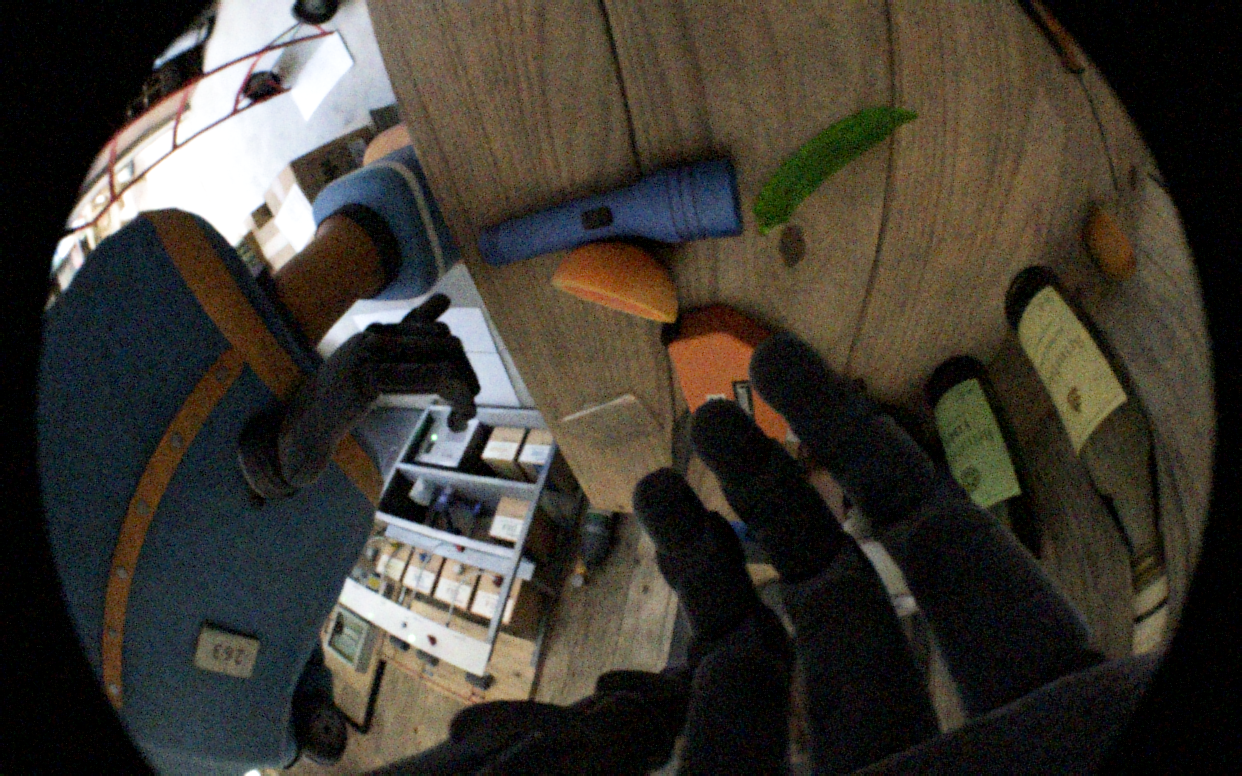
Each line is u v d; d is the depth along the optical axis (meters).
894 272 0.187
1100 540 0.110
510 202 0.209
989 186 0.111
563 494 2.046
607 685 0.059
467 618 1.642
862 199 0.158
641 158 0.174
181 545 0.091
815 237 0.188
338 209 0.282
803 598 0.059
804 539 0.063
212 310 0.107
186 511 0.098
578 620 1.578
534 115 0.158
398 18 0.091
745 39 0.104
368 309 1.514
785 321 0.244
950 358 0.220
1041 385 0.195
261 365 0.147
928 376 0.242
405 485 1.913
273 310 0.158
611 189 0.193
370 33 0.460
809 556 0.061
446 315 1.466
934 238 0.157
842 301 0.217
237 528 0.138
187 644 0.074
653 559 1.720
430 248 0.361
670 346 0.245
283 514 0.181
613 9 0.101
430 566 1.507
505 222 0.204
